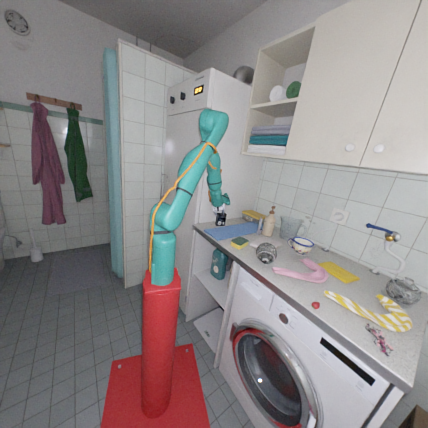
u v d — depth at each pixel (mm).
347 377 577
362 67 698
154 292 689
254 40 1439
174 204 623
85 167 1985
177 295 752
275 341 753
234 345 961
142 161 1485
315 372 664
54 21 1623
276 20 1278
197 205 1215
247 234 1183
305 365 703
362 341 533
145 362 828
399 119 631
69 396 993
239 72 1363
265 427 895
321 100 821
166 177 1578
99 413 946
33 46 1600
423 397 846
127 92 1277
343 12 731
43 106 1681
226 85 1052
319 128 837
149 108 1390
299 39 940
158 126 1470
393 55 630
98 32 1806
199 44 1964
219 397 1070
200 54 2027
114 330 1370
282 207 1354
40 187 1925
